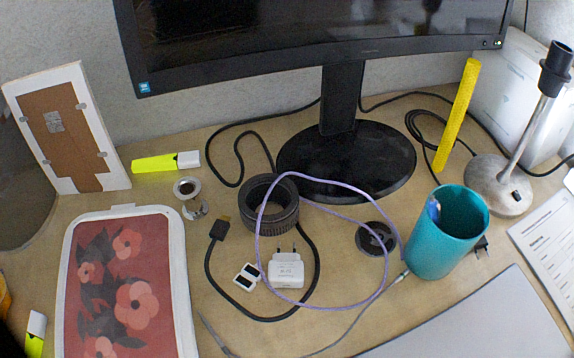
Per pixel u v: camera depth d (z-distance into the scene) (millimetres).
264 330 304
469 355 251
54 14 345
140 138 548
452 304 320
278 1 307
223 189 460
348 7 336
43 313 261
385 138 533
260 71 350
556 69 299
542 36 551
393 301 331
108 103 479
